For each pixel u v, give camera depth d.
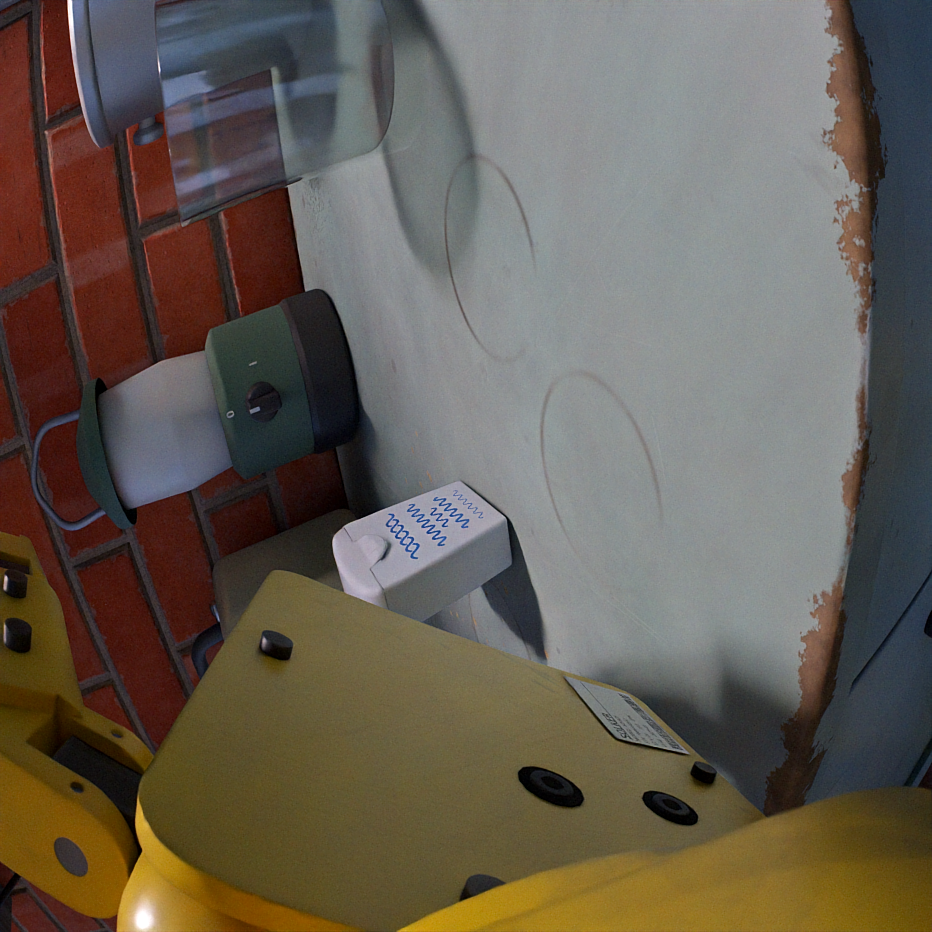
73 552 0.439
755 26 0.076
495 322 0.195
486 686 0.092
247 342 0.366
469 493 0.246
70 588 0.444
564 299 0.156
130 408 0.341
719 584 0.128
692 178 0.103
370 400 0.369
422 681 0.083
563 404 0.171
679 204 0.109
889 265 0.077
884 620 0.150
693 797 0.073
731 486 0.118
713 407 0.117
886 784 0.300
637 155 0.115
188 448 0.356
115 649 0.476
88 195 0.375
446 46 0.169
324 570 0.416
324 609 0.096
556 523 0.194
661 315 0.124
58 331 0.392
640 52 0.103
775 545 0.109
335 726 0.059
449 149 0.189
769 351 0.099
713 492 0.123
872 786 0.266
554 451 0.183
